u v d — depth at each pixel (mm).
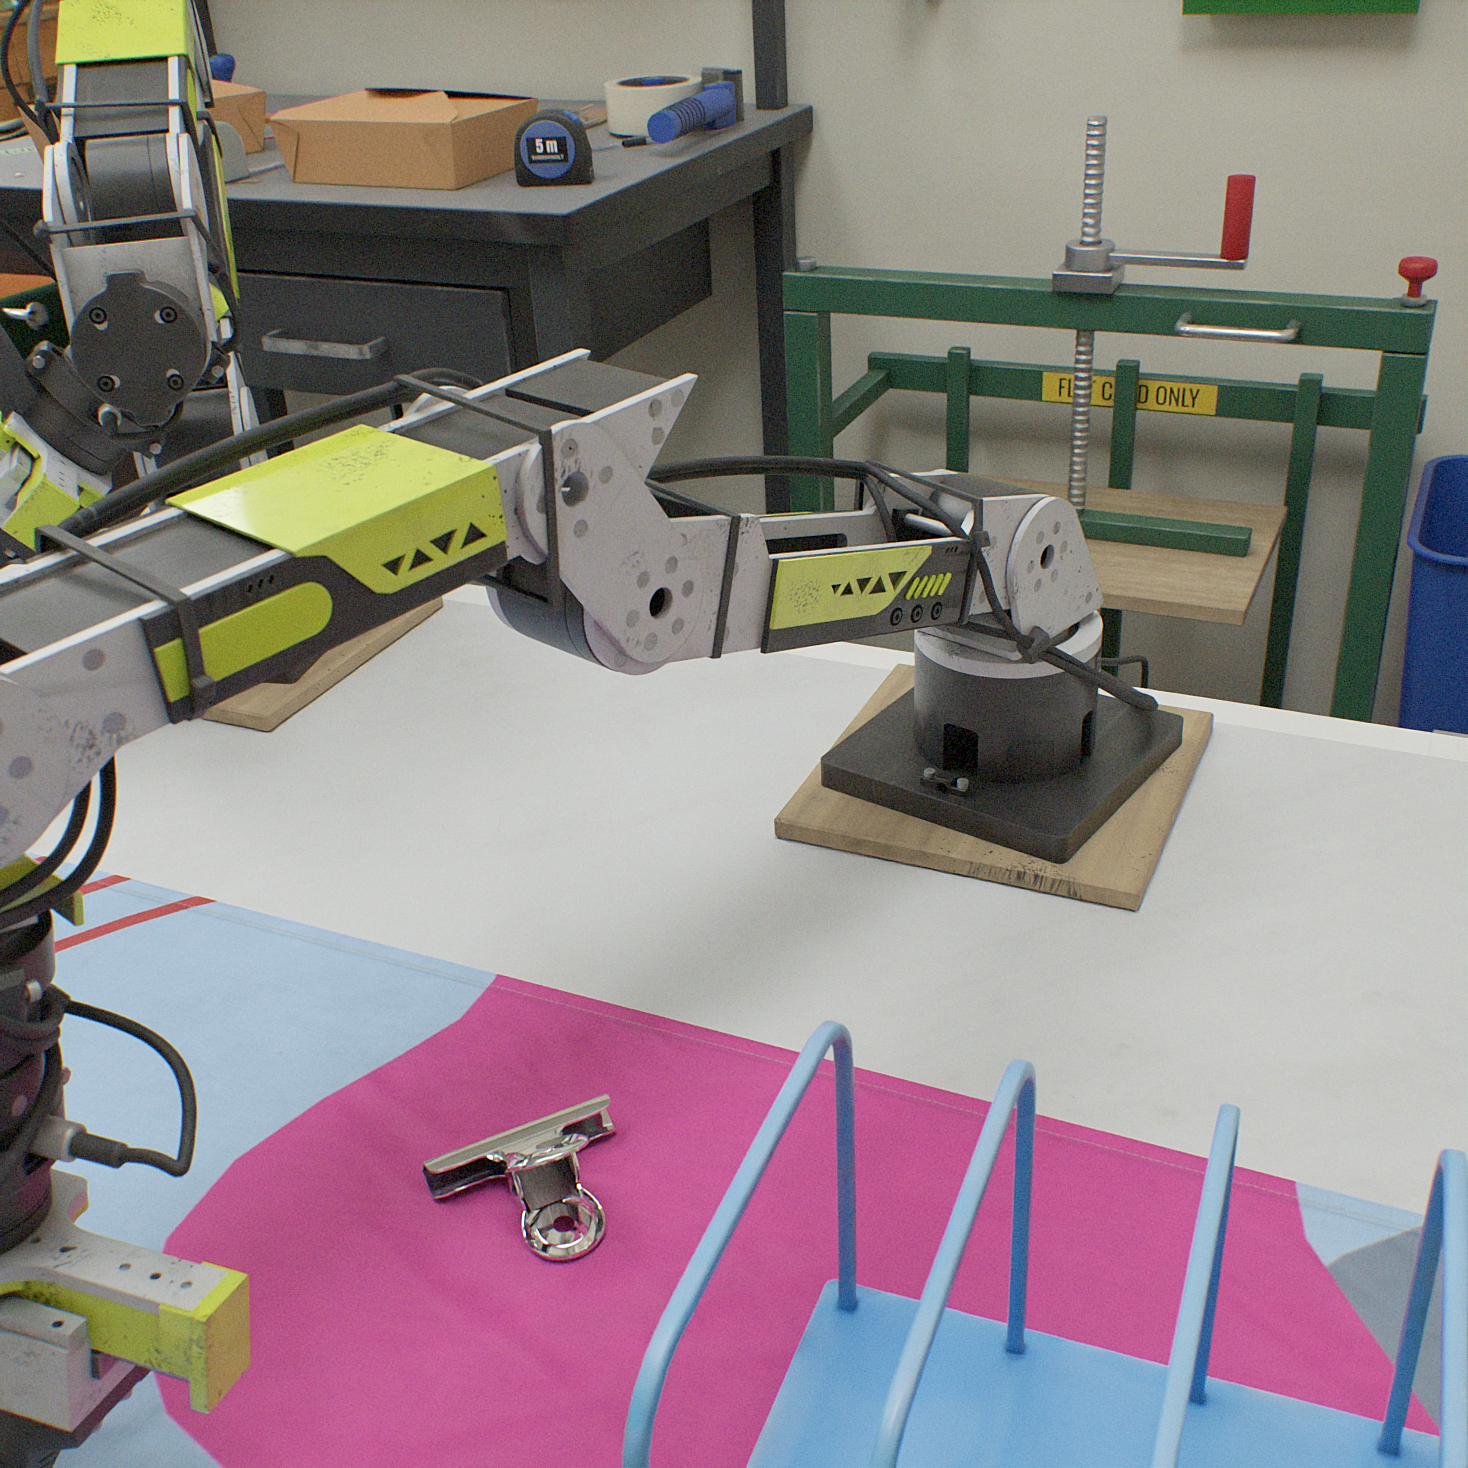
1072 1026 705
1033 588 777
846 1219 534
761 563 628
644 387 566
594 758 926
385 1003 740
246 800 904
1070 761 832
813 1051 468
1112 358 1956
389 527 484
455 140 1577
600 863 833
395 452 524
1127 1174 627
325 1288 597
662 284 1894
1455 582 1572
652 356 2212
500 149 1652
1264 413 1852
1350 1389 538
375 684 1019
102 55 910
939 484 741
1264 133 1774
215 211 1002
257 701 981
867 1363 535
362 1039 719
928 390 2005
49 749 425
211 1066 708
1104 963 742
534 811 879
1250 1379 544
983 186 1925
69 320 823
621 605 570
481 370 1642
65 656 426
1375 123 1726
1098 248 1596
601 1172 641
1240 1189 617
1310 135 1757
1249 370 1897
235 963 772
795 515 729
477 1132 664
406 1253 610
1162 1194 617
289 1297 594
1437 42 1669
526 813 878
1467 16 1648
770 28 1889
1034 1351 536
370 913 804
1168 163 1829
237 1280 466
